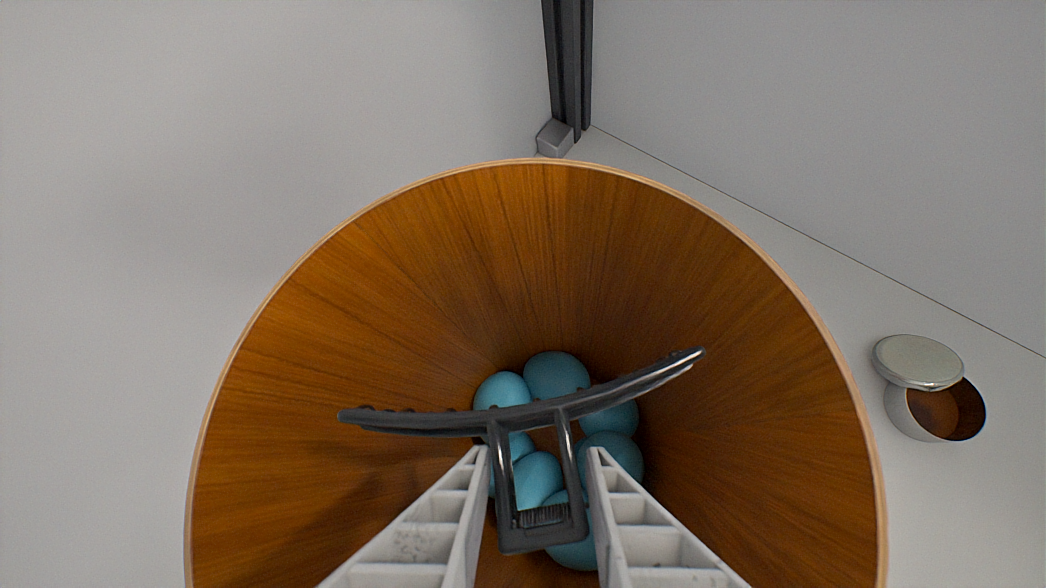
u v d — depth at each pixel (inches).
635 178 7.83
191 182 10.87
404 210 8.58
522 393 17.13
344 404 10.47
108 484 13.62
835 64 15.05
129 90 8.94
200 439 7.09
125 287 10.92
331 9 11.44
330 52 12.04
